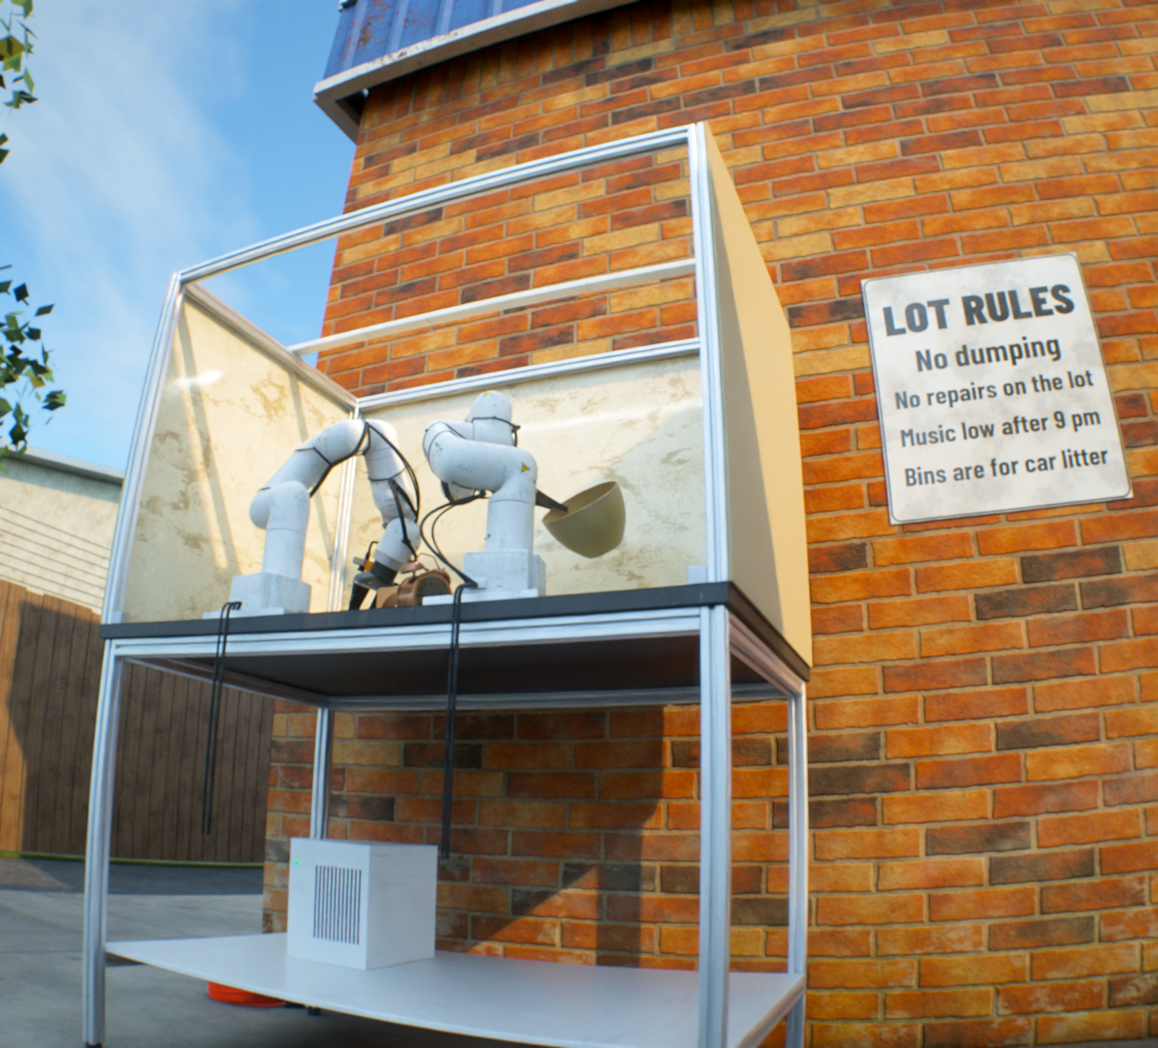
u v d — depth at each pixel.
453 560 2.379
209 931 3.278
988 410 2.111
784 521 1.760
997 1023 1.667
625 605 1.305
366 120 3.435
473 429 1.732
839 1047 1.787
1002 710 1.894
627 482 2.259
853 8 2.668
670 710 2.209
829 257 2.419
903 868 1.872
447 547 2.398
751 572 1.390
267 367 2.310
